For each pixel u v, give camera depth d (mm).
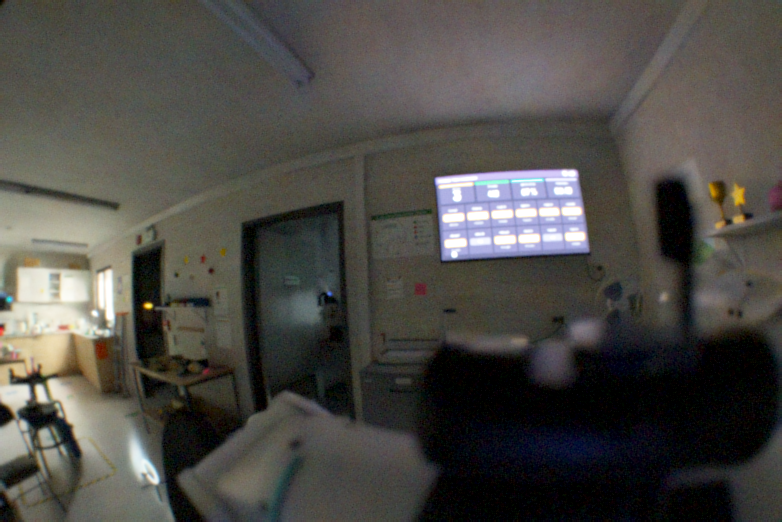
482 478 83
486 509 70
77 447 1074
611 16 593
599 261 1524
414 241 1844
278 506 95
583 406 54
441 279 1798
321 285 3666
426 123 1706
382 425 1389
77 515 566
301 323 2918
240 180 2232
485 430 64
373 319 1914
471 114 1583
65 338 2824
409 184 1860
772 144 269
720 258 196
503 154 1692
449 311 1652
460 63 1109
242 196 2266
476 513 70
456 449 68
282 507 95
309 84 1127
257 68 1004
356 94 1354
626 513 52
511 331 1677
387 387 1384
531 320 1644
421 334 1827
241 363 2244
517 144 1665
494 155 1708
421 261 1833
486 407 66
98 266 3470
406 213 1861
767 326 87
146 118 1065
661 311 266
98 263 3474
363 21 827
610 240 1501
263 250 2412
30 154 679
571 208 1506
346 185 1983
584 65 961
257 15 669
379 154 1920
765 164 331
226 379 2306
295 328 2810
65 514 496
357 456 111
